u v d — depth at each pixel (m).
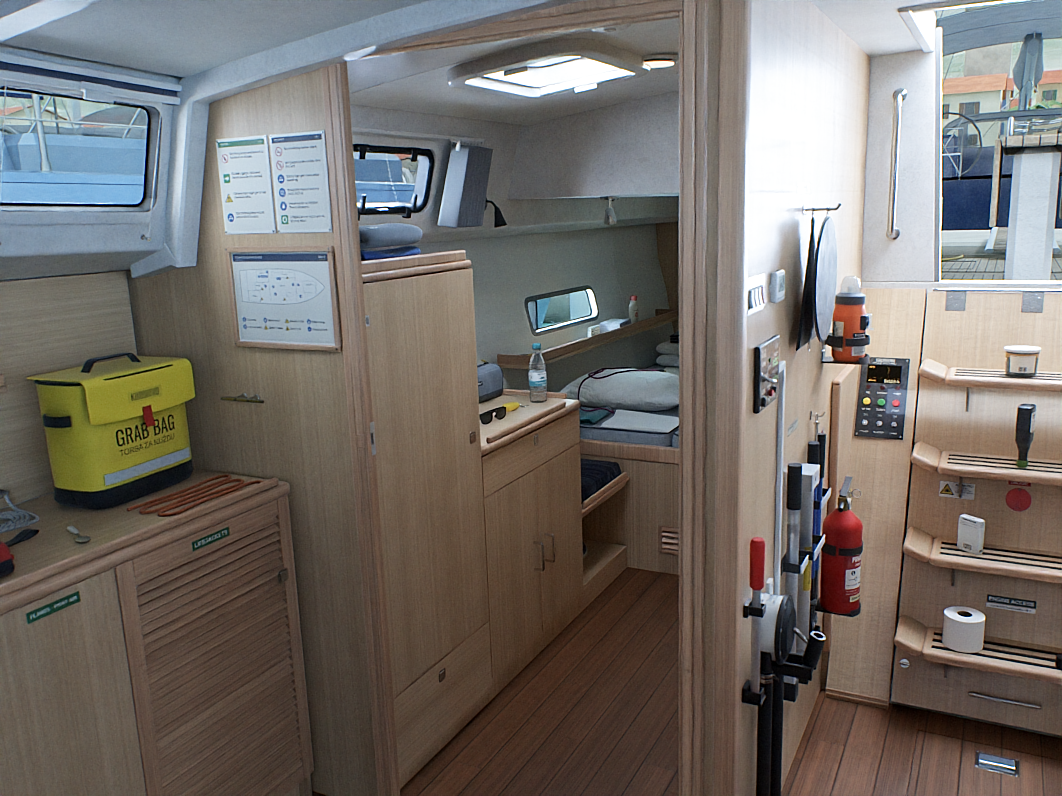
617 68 2.685
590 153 3.456
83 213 1.991
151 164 2.147
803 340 2.133
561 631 3.377
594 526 3.989
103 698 1.833
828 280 2.204
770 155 1.838
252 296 2.222
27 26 1.553
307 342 2.172
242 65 2.012
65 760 1.766
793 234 2.085
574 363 4.703
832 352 2.502
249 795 2.230
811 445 2.375
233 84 2.037
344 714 2.378
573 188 3.517
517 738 2.707
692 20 1.602
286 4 1.682
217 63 2.022
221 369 2.326
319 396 2.193
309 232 2.102
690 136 1.645
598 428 3.916
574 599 3.419
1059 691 2.604
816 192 2.295
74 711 1.776
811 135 2.190
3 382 1.970
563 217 4.142
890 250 3.042
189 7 1.628
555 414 3.141
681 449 1.780
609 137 3.409
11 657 1.653
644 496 3.848
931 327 2.964
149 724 1.940
